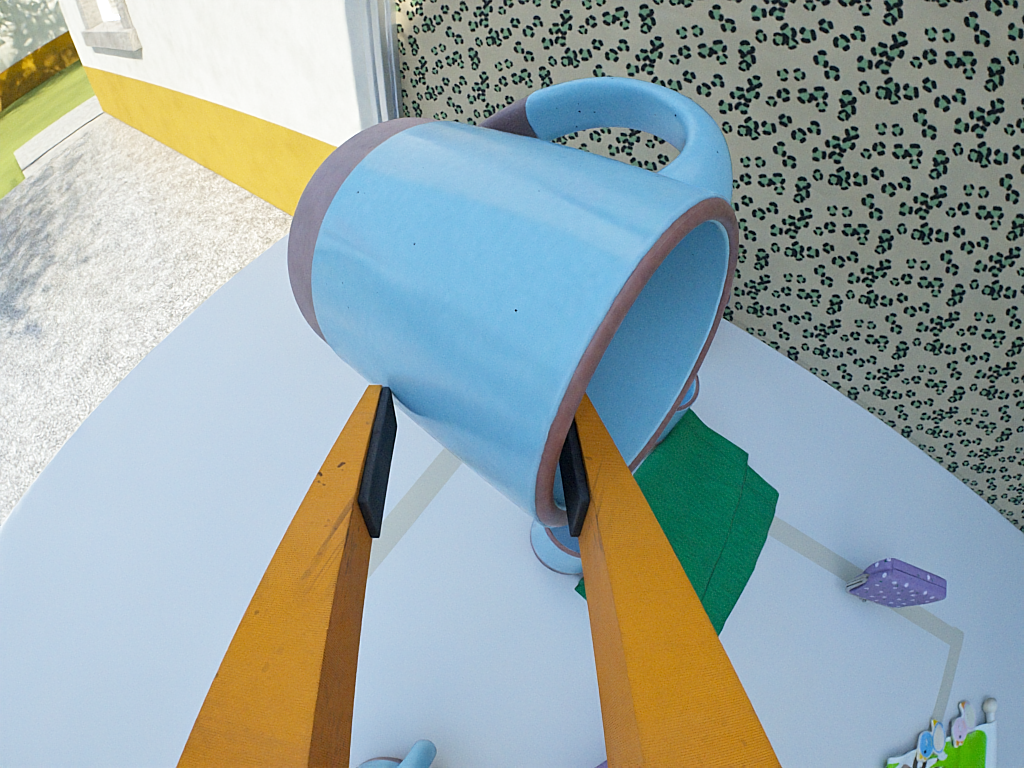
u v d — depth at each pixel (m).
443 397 0.087
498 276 0.075
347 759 0.057
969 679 0.370
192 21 1.258
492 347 0.076
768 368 0.619
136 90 2.050
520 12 0.477
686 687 0.053
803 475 0.533
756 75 0.387
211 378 0.555
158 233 1.899
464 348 0.079
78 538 0.420
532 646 0.422
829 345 0.569
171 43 1.453
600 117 0.134
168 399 0.533
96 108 2.918
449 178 0.088
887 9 0.250
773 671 0.406
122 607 0.389
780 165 0.446
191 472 0.486
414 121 0.114
